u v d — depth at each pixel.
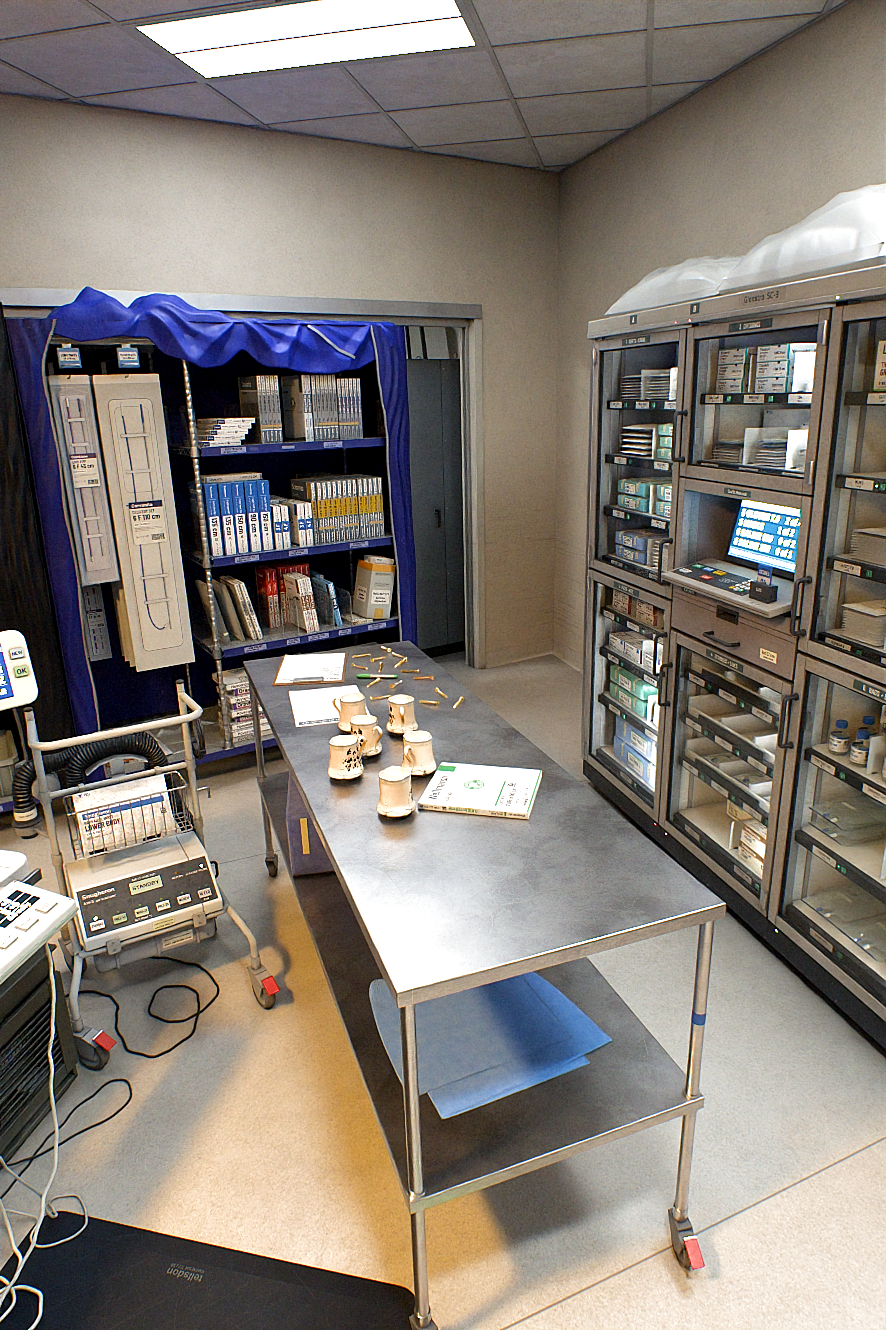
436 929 1.405
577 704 4.832
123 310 3.157
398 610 4.115
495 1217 1.810
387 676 2.667
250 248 4.077
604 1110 1.568
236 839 3.429
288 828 2.326
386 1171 1.928
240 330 3.395
